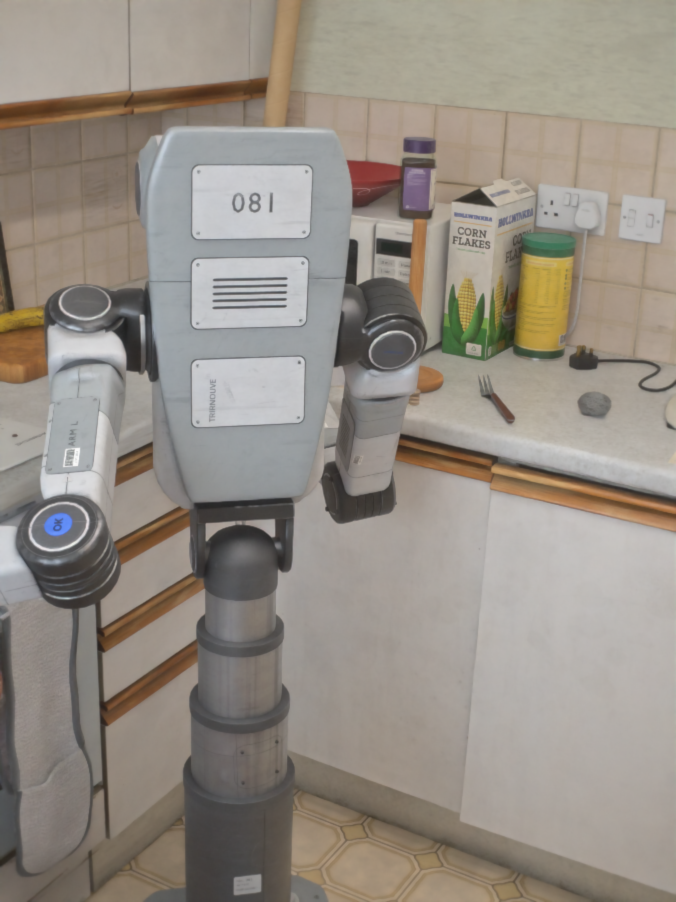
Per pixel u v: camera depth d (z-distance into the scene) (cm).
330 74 273.3
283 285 157.9
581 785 225.4
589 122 247.7
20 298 269.4
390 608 236.1
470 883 244.3
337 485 192.8
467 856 251.8
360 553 235.8
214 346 159.1
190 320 157.1
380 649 240.0
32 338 242.1
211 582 172.5
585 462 206.0
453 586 227.7
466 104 260.0
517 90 253.8
